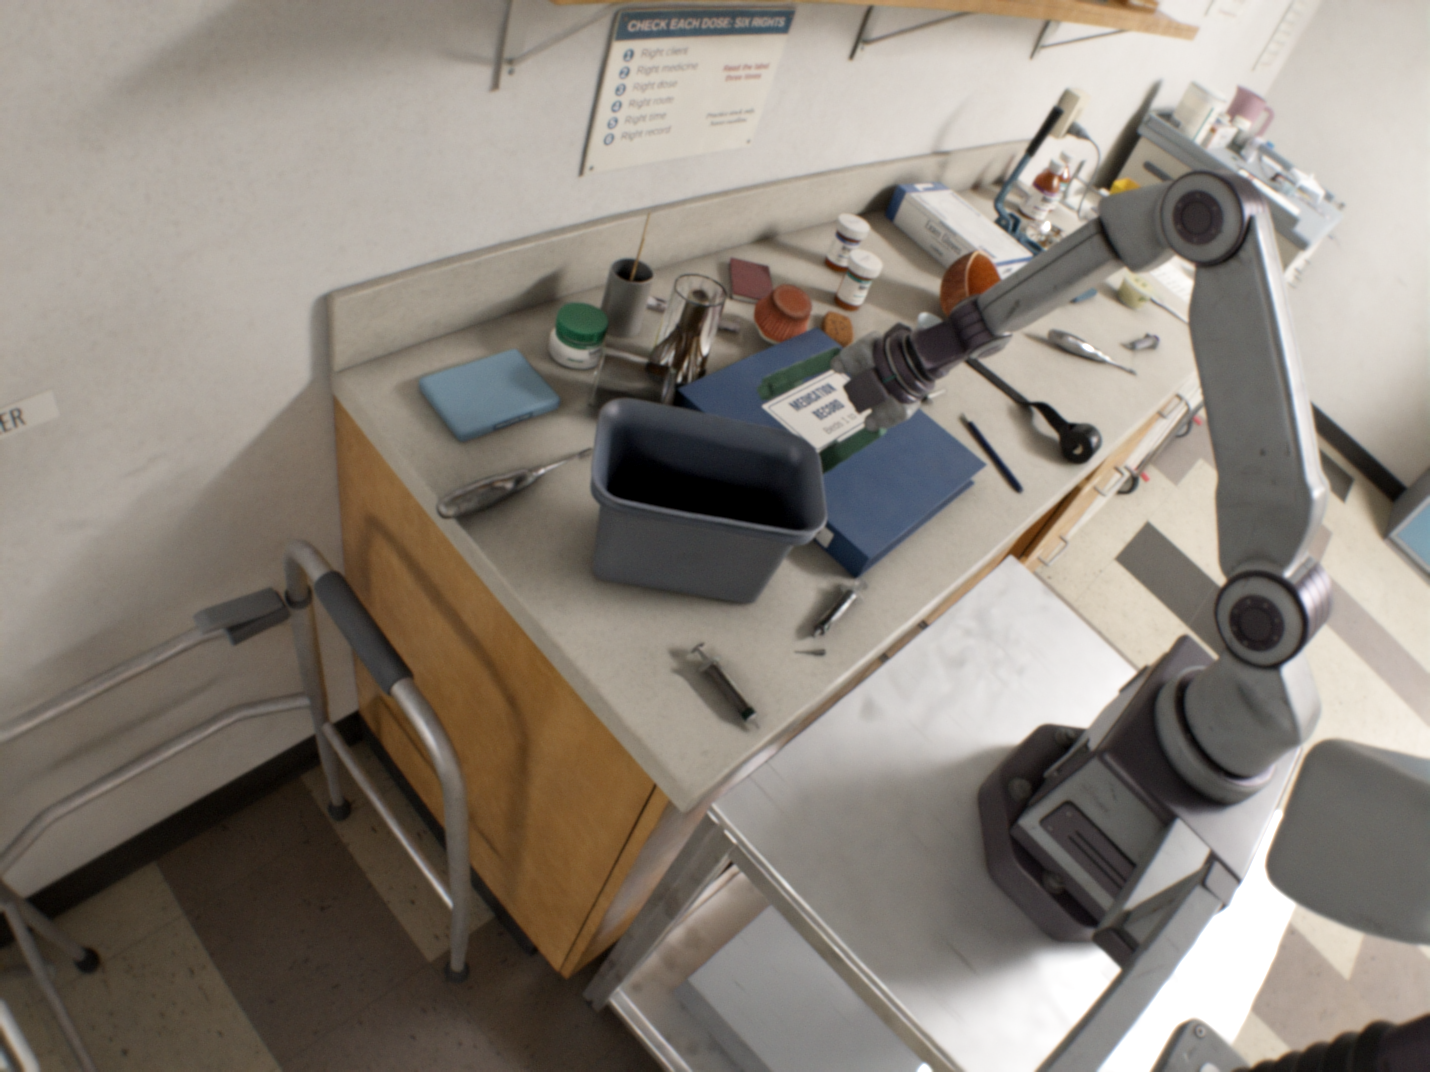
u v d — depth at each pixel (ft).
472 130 2.817
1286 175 7.918
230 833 4.582
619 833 2.932
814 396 3.535
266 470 3.217
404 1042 4.171
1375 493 11.383
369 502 3.358
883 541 3.111
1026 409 4.168
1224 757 2.103
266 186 2.396
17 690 2.880
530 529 2.866
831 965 2.487
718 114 3.609
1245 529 1.979
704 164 3.832
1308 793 0.687
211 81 2.029
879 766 2.803
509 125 2.915
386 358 3.186
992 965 2.444
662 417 2.728
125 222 2.121
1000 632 3.337
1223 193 1.764
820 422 3.438
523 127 2.966
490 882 4.498
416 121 2.628
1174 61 7.077
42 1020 3.566
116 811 3.850
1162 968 1.483
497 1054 4.276
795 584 3.033
